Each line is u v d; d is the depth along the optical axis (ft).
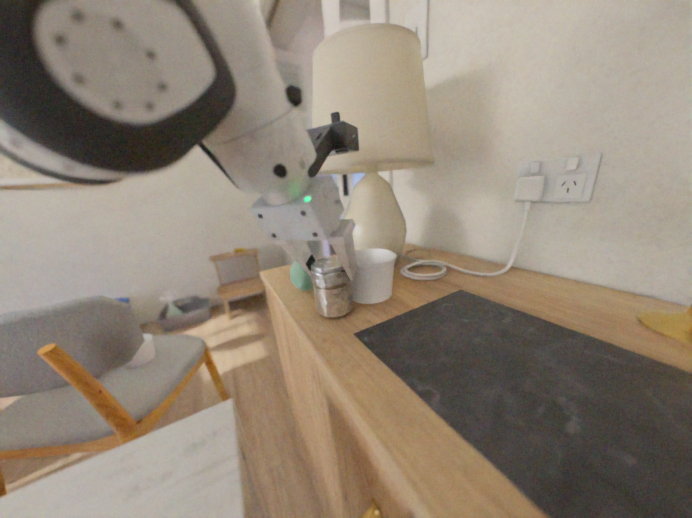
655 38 0.993
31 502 0.592
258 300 7.552
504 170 1.602
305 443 2.055
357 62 1.216
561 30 1.223
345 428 0.868
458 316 1.083
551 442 0.551
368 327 1.068
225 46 0.498
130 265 6.207
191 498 0.574
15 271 5.243
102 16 0.334
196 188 6.512
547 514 0.436
